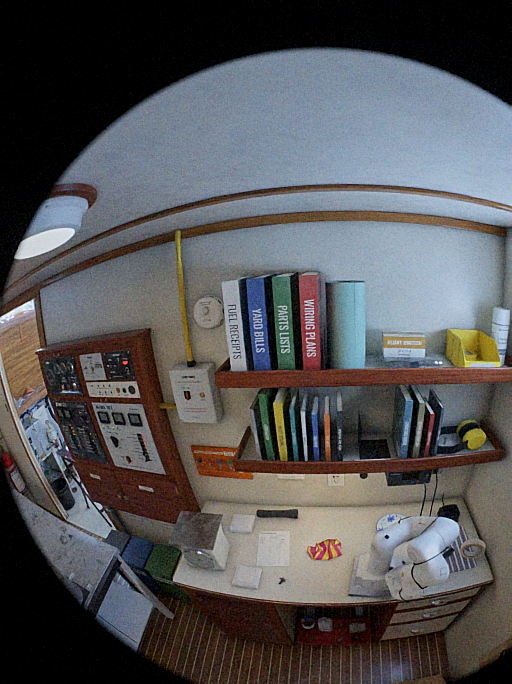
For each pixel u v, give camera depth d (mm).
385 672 963
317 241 936
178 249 901
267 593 910
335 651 1147
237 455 1027
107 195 302
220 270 979
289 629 1152
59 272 930
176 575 931
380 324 1037
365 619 1336
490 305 986
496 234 865
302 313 821
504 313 867
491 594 834
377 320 1032
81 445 1200
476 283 959
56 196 183
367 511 1325
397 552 1080
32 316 1953
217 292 1010
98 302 1020
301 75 128
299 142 284
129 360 1001
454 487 1316
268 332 862
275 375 867
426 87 131
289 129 241
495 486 1027
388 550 836
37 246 213
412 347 912
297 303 950
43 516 973
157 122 154
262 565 1040
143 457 1181
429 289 981
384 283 982
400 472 1027
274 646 1174
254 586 921
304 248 947
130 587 1383
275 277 785
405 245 927
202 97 136
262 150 301
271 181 470
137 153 206
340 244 938
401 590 770
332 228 917
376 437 1166
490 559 937
